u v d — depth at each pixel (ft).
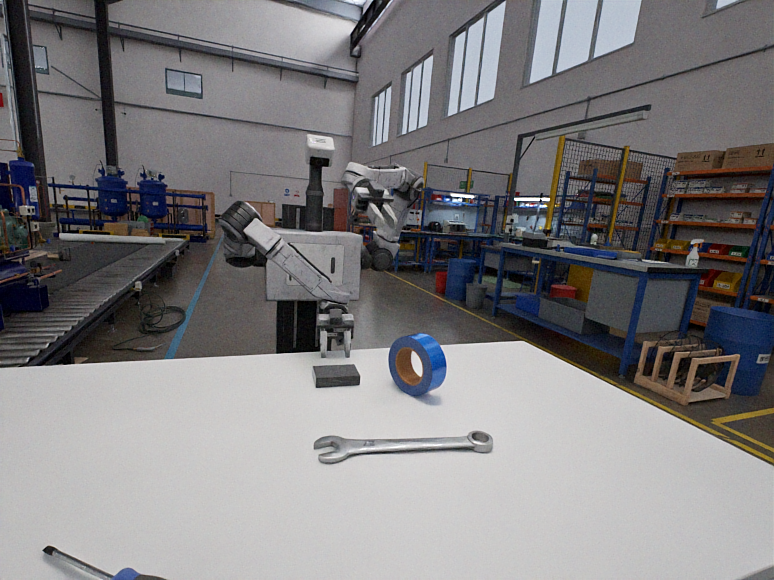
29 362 6.496
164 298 14.400
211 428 2.214
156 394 2.542
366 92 61.280
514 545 1.576
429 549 1.526
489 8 31.538
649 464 2.196
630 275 10.037
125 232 25.625
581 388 3.155
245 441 2.119
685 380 9.456
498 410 2.683
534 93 26.533
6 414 2.196
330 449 2.107
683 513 1.831
